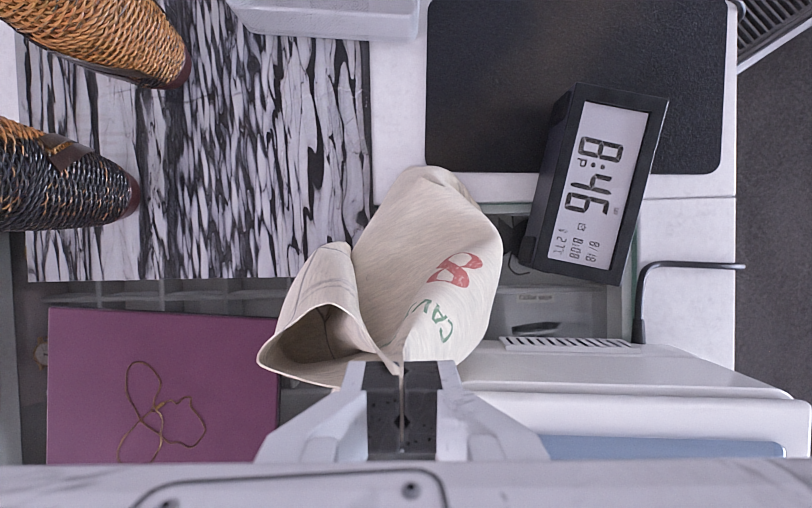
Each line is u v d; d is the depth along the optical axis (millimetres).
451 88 291
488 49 289
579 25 286
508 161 292
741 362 1196
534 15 287
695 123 286
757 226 1179
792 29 777
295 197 299
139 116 302
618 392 196
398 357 98
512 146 291
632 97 246
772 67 1161
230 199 301
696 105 286
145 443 304
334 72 295
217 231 303
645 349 263
